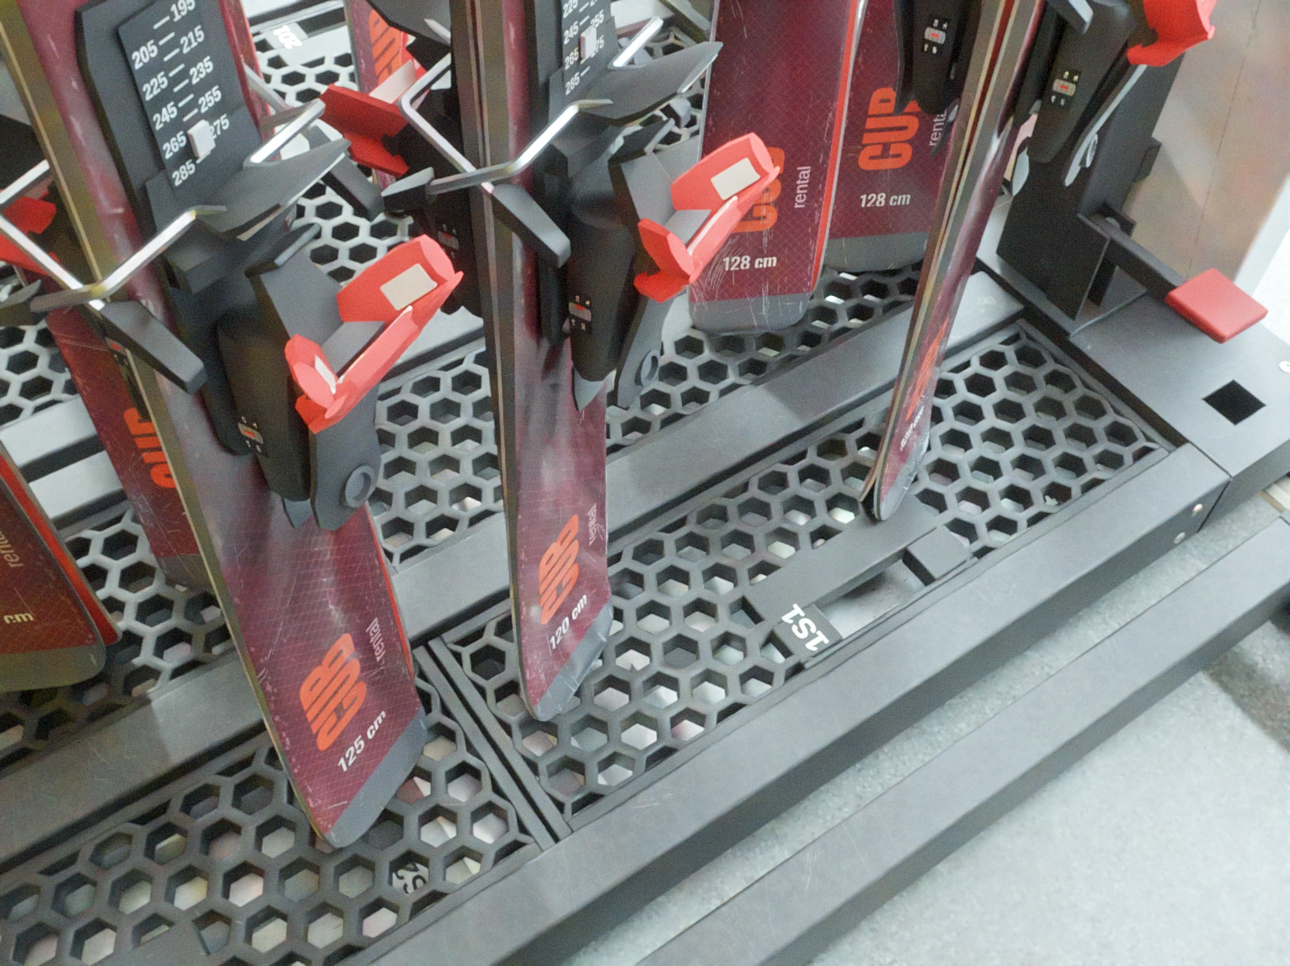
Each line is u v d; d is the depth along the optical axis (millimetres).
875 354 974
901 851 735
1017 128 643
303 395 421
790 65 816
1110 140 894
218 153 390
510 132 444
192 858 733
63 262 447
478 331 984
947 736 901
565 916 708
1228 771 890
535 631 717
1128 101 871
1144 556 917
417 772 779
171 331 417
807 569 863
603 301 501
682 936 702
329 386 387
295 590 570
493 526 868
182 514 792
